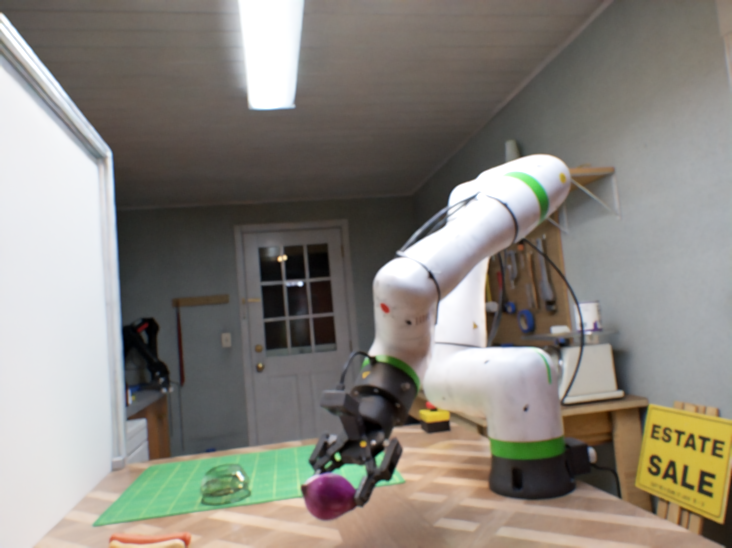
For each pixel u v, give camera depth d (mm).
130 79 2237
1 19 892
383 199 4684
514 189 1008
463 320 1147
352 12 1898
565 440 1042
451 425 1614
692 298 1690
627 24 1886
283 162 3532
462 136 3338
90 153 1464
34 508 947
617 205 2002
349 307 4532
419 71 2400
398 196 4709
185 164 3393
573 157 2266
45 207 1103
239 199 4404
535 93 2531
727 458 1523
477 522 857
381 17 1946
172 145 3039
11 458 874
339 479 731
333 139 3178
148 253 4323
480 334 1156
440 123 3077
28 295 986
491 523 848
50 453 1035
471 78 2522
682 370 1755
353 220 4624
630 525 796
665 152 1755
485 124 3105
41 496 980
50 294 1094
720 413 1619
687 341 1724
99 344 1412
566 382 1905
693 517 1601
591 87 2111
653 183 1819
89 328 1336
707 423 1619
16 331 926
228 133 2933
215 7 1799
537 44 2255
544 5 1968
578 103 2203
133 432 1941
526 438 952
